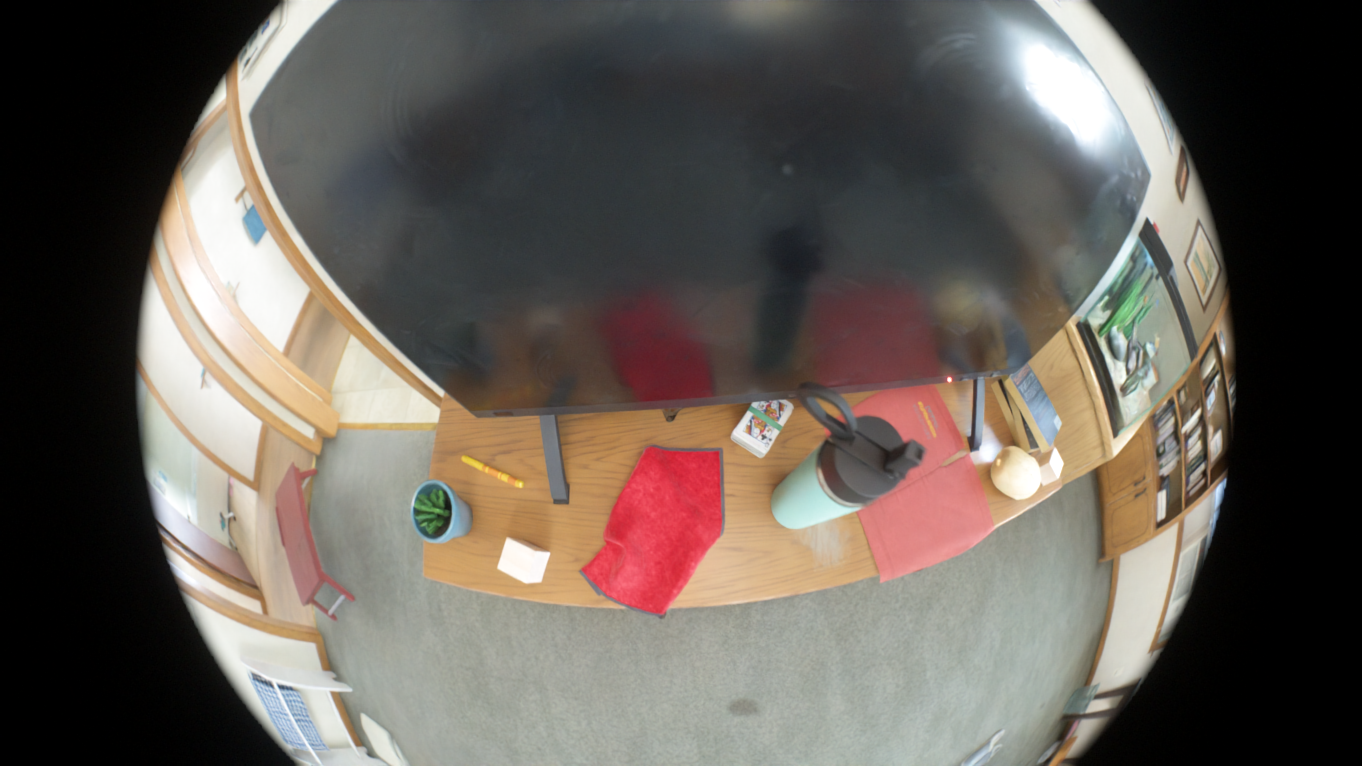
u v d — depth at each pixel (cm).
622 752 59.5
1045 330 33.5
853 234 22.2
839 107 13.9
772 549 44.8
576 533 46.6
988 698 46.5
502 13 7.7
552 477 47.8
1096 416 37.4
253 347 54.9
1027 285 25.3
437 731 50.3
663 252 23.5
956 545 41.1
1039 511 84.1
